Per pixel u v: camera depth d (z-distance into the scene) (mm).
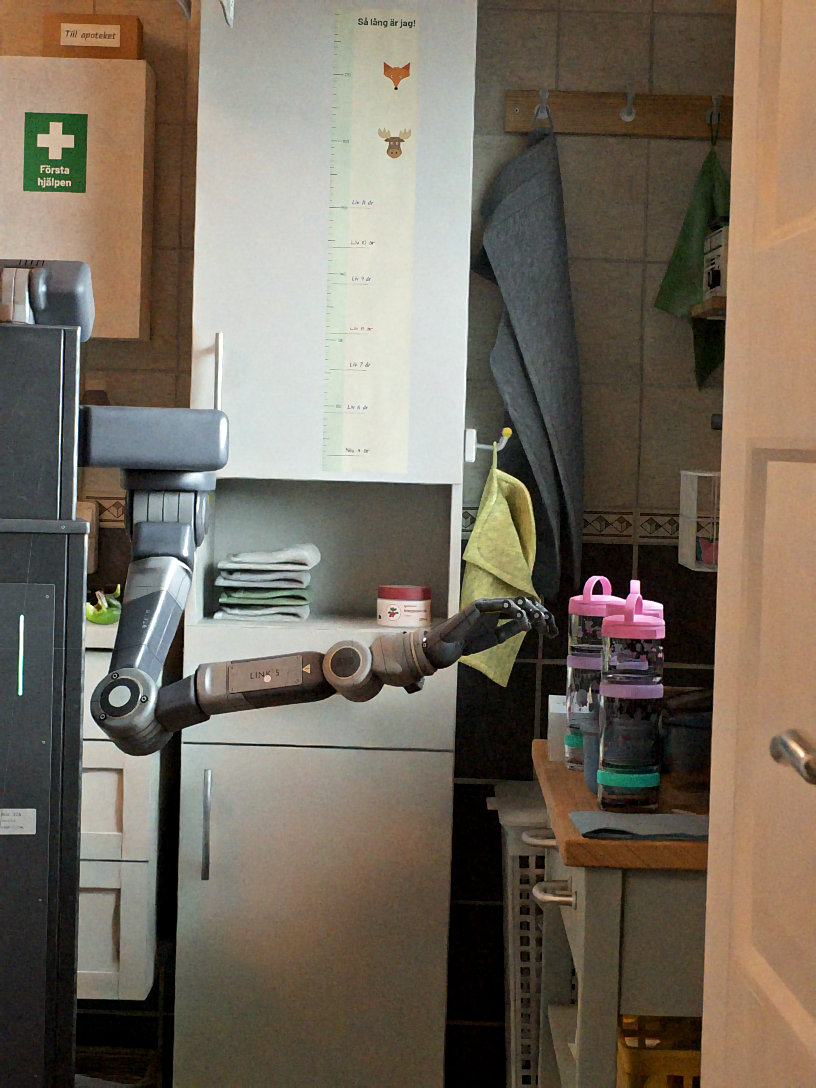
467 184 3972
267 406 3987
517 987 3959
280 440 3989
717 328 4283
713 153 4264
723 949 1735
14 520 3244
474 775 4359
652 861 2674
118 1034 4380
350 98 3967
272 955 4021
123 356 4335
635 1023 3186
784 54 1621
